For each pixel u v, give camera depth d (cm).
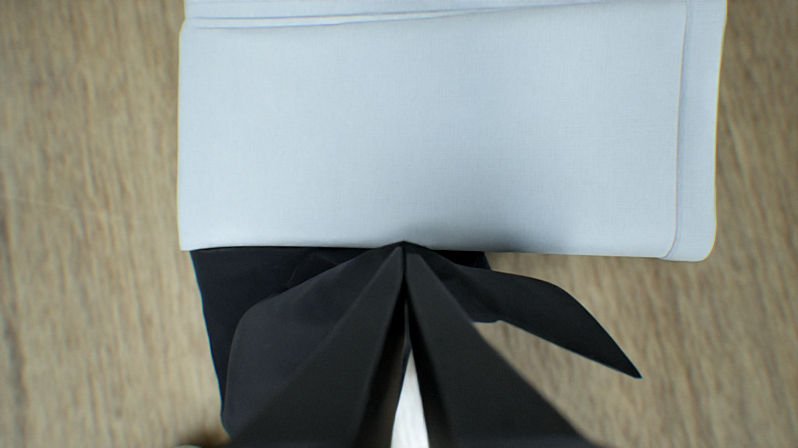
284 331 14.3
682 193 15.1
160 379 22.1
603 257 22.0
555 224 16.0
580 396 21.5
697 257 15.5
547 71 16.2
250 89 19.4
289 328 14.0
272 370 15.3
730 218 22.0
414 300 8.3
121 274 22.5
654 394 21.4
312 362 6.7
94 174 23.0
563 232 16.1
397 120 18.0
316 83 18.5
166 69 23.3
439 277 9.7
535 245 16.7
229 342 21.9
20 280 22.6
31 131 23.2
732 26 22.8
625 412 21.4
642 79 15.6
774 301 21.6
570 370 21.6
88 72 23.4
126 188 22.9
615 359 11.5
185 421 21.9
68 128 23.2
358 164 18.3
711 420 21.2
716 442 21.2
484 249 17.5
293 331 13.9
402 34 17.3
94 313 22.4
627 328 21.7
